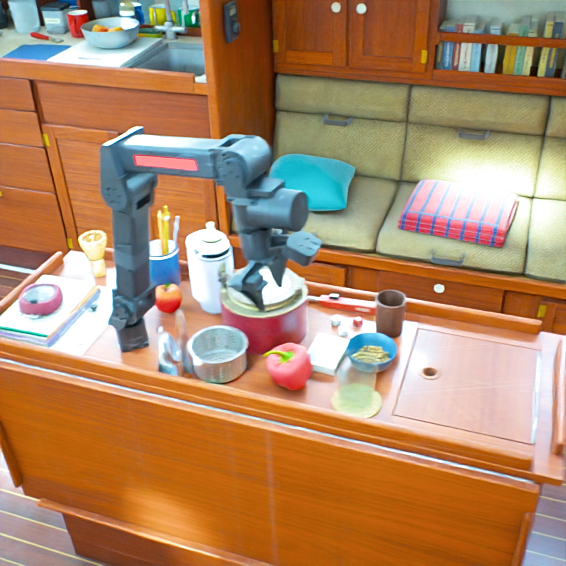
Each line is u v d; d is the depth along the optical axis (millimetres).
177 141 1088
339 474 1237
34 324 1418
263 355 1371
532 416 1217
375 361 1320
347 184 2528
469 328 1425
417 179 2670
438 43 2470
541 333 1406
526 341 1386
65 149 2578
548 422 1204
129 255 1241
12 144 2646
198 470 1366
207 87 2241
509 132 2539
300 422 1226
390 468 1186
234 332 1299
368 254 2436
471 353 1360
